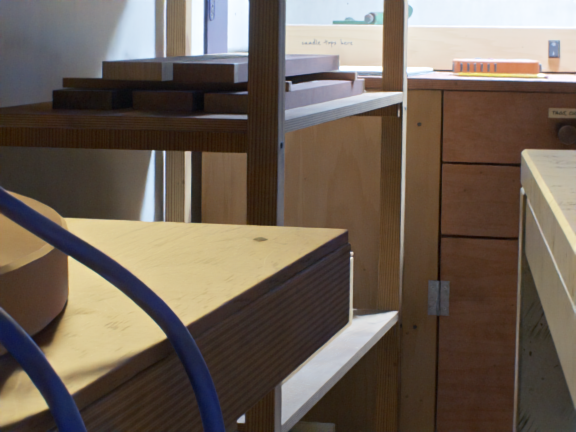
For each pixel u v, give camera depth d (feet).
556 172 2.087
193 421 1.758
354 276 9.669
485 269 9.487
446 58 10.394
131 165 8.941
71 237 1.634
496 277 9.478
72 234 1.637
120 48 8.694
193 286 1.989
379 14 10.828
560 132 9.226
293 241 2.402
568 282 1.465
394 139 9.088
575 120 9.284
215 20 9.017
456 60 9.946
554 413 2.409
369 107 8.114
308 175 9.665
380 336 8.652
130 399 1.553
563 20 11.319
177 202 9.402
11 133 6.681
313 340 2.319
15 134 6.677
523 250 2.389
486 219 9.455
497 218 9.440
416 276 9.587
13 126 6.678
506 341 9.504
